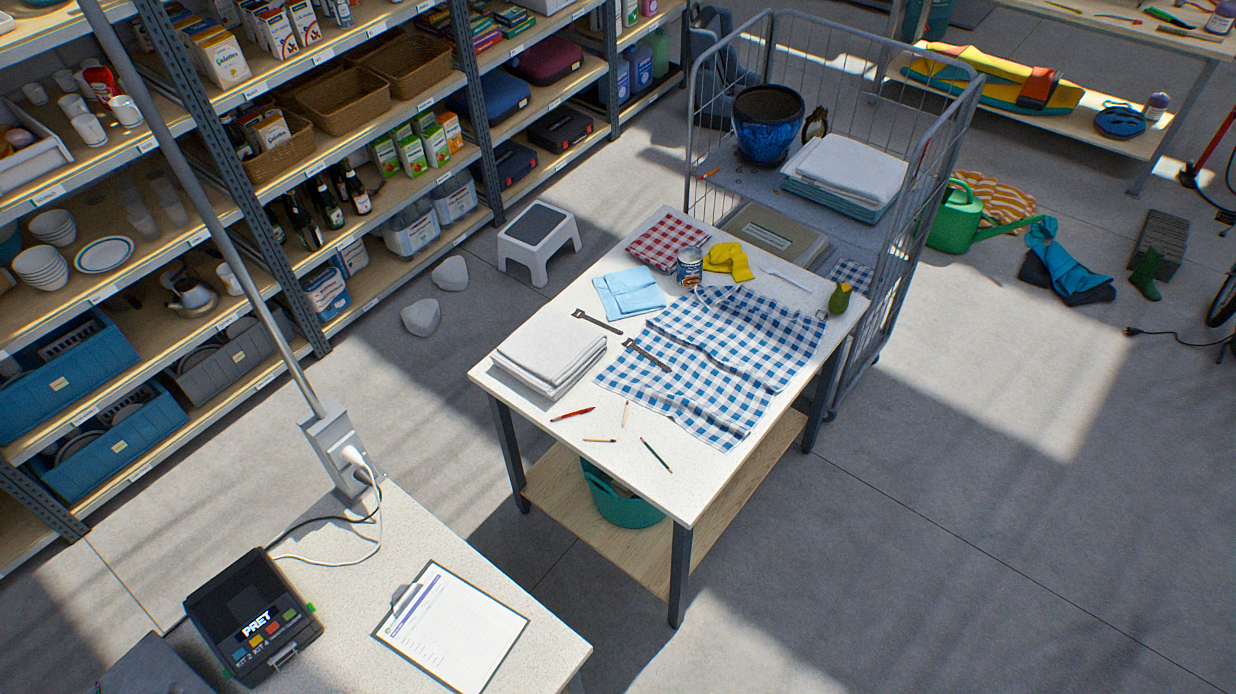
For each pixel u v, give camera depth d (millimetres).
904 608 2715
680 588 2390
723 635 2674
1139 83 4907
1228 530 2868
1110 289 3649
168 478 3181
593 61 4285
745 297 2507
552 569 2857
